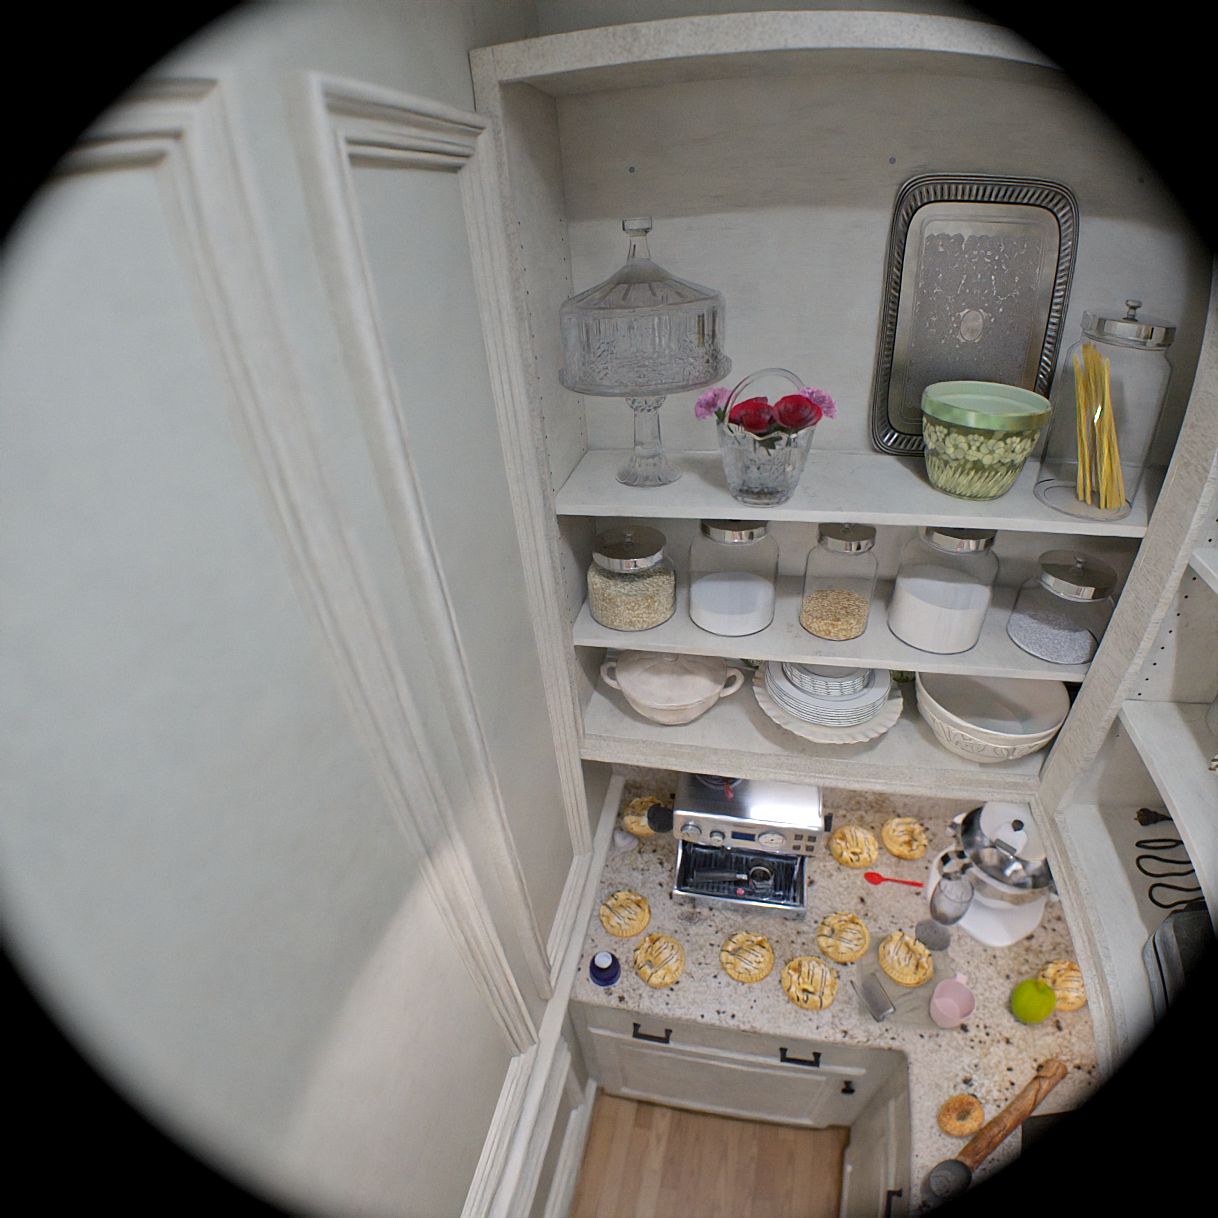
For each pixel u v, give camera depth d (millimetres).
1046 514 871
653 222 1004
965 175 848
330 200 450
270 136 406
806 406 852
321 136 425
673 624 1196
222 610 415
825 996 1224
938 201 884
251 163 361
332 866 548
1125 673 853
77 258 283
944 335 986
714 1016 1254
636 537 1174
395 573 631
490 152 709
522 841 1064
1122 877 907
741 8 806
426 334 657
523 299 832
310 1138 498
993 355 982
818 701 1132
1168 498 762
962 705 1253
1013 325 950
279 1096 463
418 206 615
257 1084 439
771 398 1126
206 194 343
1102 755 973
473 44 683
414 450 652
